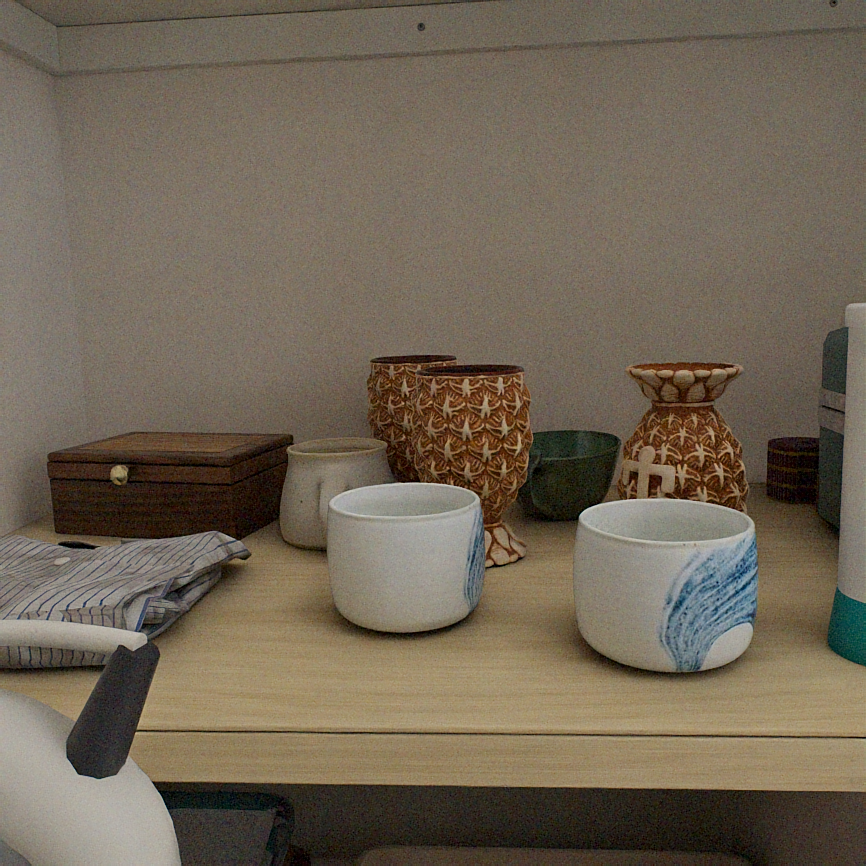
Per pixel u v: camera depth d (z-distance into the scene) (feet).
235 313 3.025
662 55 2.784
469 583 1.702
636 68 2.796
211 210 2.975
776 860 2.574
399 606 1.648
